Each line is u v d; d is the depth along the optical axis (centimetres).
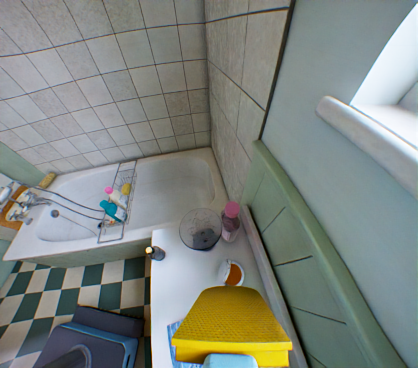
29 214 80.2
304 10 13.7
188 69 71.1
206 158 108.1
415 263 8.9
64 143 84.8
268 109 26.8
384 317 11.3
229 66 40.2
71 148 89.1
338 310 16.0
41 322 82.0
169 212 124.3
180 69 70.3
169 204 129.5
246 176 45.8
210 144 116.4
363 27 9.3
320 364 19.9
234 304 15.7
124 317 79.4
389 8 7.7
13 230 94.1
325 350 18.7
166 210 125.6
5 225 80.7
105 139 91.2
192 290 38.1
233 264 41.2
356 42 10.1
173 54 64.2
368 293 13.0
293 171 23.7
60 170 100.3
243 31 27.2
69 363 50.9
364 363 12.5
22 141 74.6
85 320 76.4
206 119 97.6
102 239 70.1
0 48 44.7
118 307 91.8
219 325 11.1
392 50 8.7
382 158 9.6
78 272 105.7
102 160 103.9
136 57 61.4
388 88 11.5
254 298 17.5
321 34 12.9
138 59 62.3
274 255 34.3
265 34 20.7
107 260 99.3
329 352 17.8
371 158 10.6
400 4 7.3
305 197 21.9
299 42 16.0
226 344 8.8
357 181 13.3
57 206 93.0
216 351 9.0
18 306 87.1
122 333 73.6
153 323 33.2
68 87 62.3
